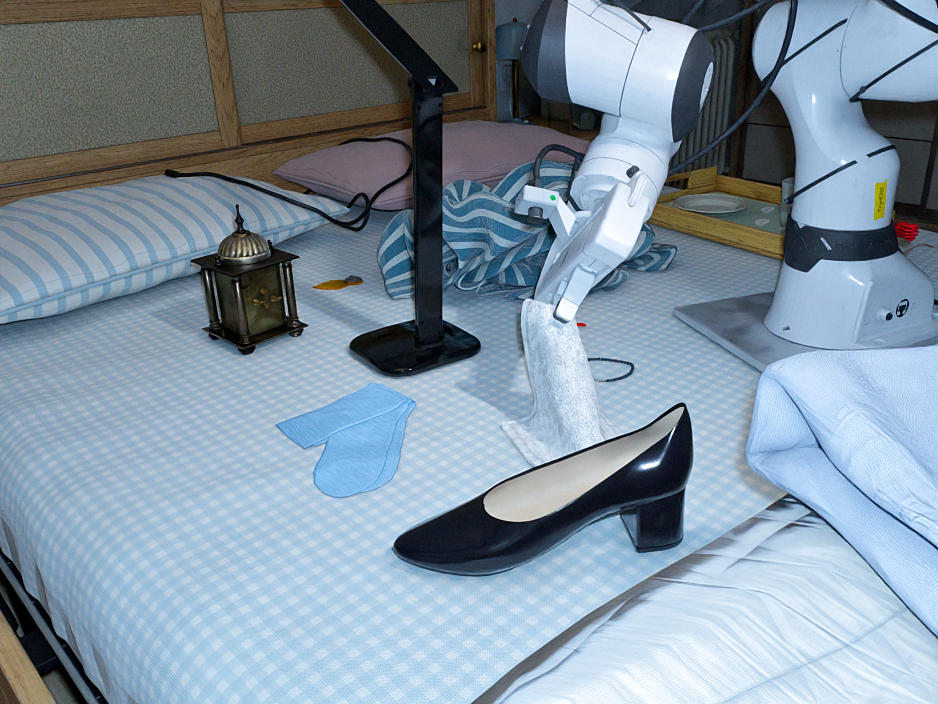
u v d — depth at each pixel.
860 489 0.447
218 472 0.810
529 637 0.592
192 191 1.382
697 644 0.390
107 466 0.828
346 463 0.800
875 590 0.434
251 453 0.840
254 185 1.439
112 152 1.648
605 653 0.400
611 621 0.436
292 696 0.550
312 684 0.557
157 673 0.607
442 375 0.993
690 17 0.831
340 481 0.777
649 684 0.372
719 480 0.765
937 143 2.950
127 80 1.632
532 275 1.213
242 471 0.808
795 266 0.993
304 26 1.876
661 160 0.841
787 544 0.477
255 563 0.675
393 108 2.101
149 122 1.684
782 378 0.502
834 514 0.461
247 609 0.628
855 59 0.874
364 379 0.989
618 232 0.738
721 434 0.845
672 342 1.058
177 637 0.614
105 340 1.124
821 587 0.434
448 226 1.185
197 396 0.962
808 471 0.491
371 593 0.639
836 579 0.440
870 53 0.861
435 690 0.552
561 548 0.683
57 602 0.761
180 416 0.917
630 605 0.448
